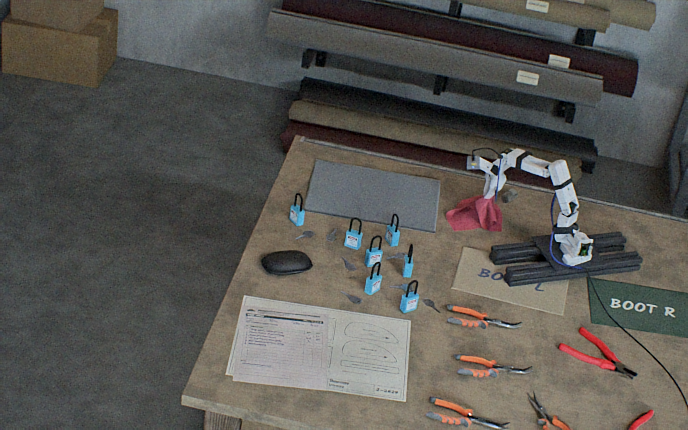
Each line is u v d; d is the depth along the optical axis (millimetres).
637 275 3419
